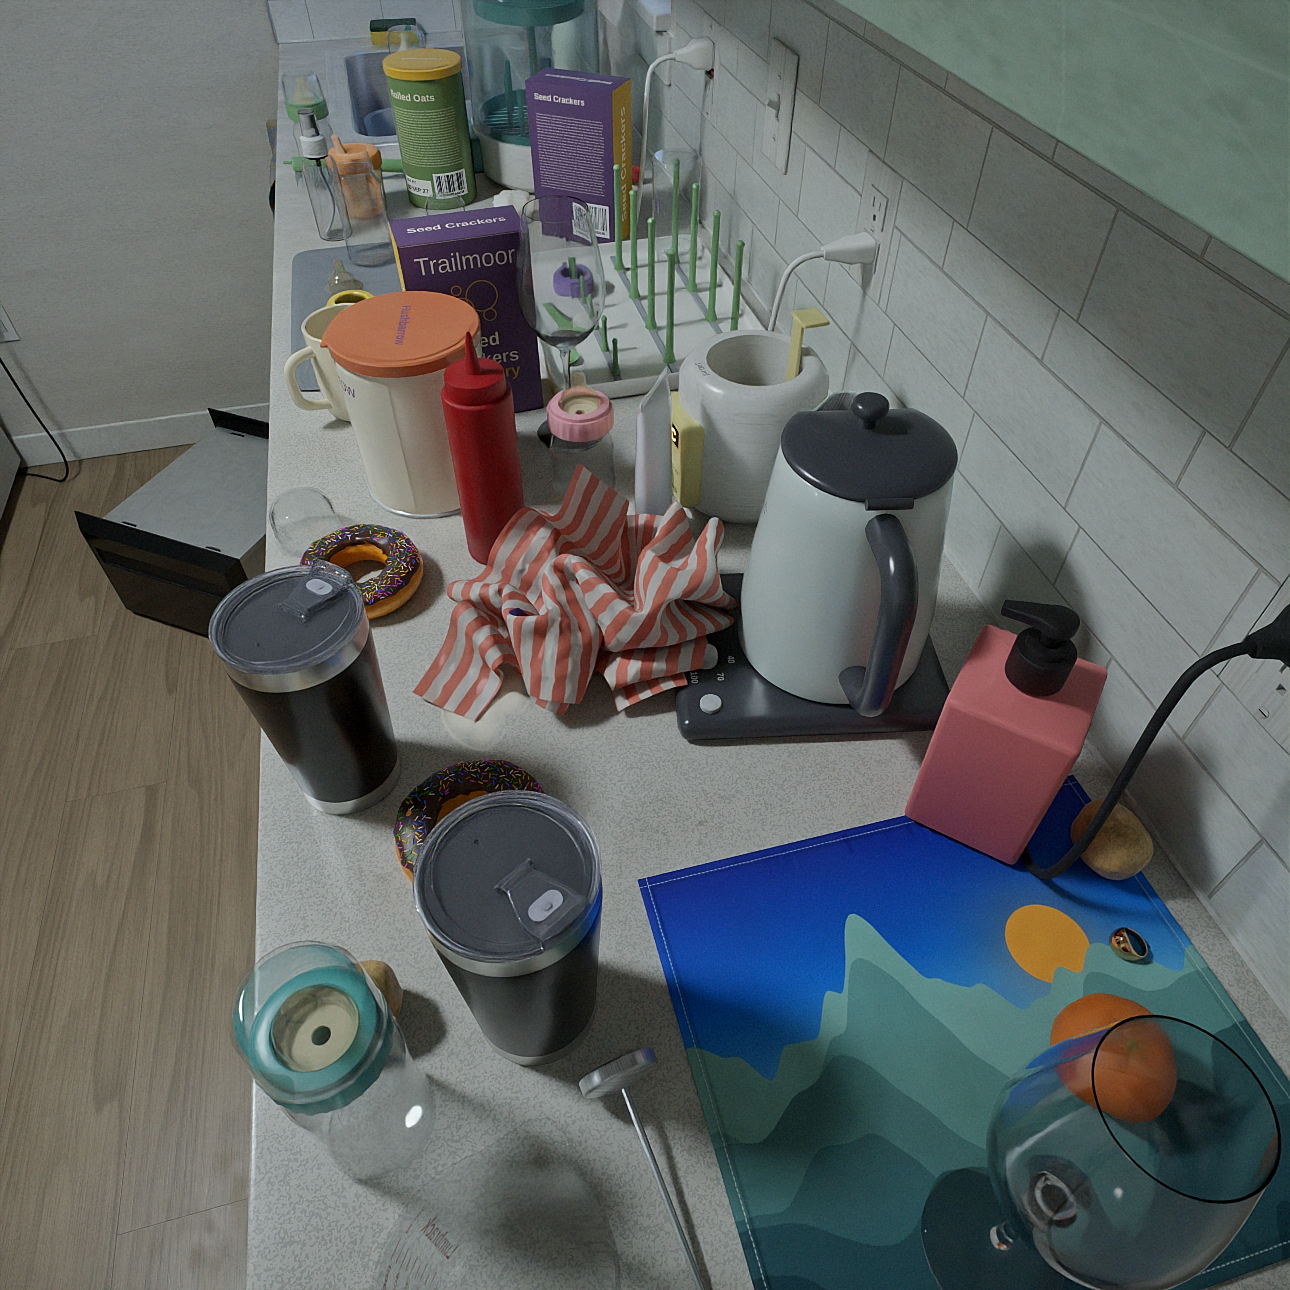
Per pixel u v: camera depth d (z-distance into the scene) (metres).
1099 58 0.133
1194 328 0.515
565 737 0.682
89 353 2.273
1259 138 0.111
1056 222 0.606
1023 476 0.693
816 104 0.905
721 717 0.668
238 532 1.868
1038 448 0.670
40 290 2.144
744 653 0.704
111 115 1.940
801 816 0.635
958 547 0.804
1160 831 0.620
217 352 2.353
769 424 0.763
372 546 0.790
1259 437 0.487
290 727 0.552
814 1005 0.543
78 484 2.378
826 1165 0.485
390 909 0.587
